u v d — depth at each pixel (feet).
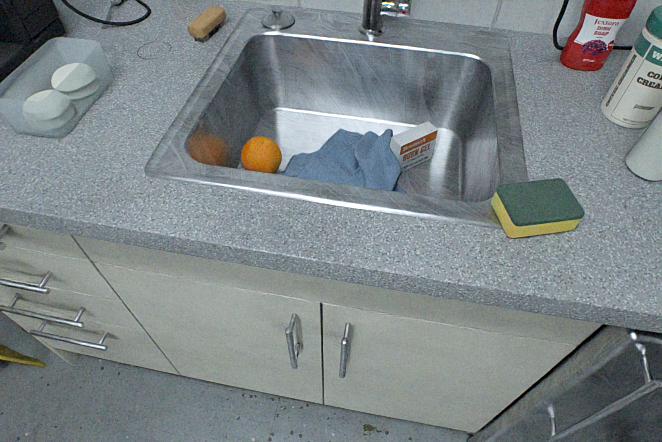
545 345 2.185
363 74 2.866
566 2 2.154
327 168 2.747
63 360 4.440
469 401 3.028
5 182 1.944
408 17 2.653
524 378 2.552
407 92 2.903
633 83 2.084
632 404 2.254
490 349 2.331
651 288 1.643
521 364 2.409
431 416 3.458
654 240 1.787
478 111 2.682
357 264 1.697
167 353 3.446
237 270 2.161
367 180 2.557
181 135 2.141
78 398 4.207
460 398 3.012
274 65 2.929
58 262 2.495
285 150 2.906
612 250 1.753
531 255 1.733
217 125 2.438
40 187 1.927
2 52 2.388
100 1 3.046
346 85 2.949
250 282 2.235
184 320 2.819
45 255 2.456
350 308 2.258
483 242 1.770
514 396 2.805
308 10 2.972
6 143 2.108
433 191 2.695
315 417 4.144
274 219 1.830
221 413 4.153
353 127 3.062
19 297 3.044
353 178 2.732
